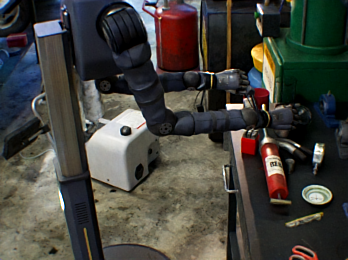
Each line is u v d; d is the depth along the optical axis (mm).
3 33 5565
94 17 1348
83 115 3169
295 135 1877
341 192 1568
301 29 2106
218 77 1788
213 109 3332
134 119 3124
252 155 1773
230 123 1593
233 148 1818
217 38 3067
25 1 5365
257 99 1956
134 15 1271
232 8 3042
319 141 1834
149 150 3240
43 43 1414
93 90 3202
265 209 1517
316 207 1511
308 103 2094
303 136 1869
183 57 4190
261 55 2732
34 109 3038
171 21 4017
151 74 1382
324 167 1691
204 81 1784
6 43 4651
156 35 4198
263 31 2252
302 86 2102
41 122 3061
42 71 1490
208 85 1779
